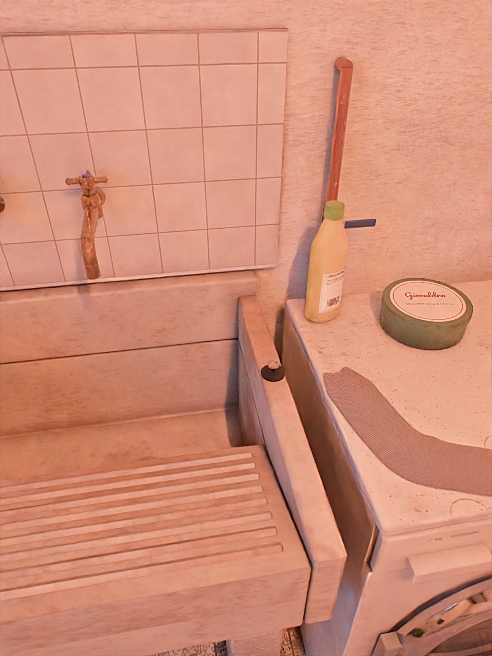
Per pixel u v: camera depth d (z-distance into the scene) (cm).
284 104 89.0
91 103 82.5
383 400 82.7
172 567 61.6
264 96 86.7
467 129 98.1
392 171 100.6
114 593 58.5
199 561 62.2
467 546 71.3
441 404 82.5
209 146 90.2
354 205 103.7
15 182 87.9
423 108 94.0
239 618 65.8
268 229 102.5
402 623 88.6
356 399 82.7
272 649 111.1
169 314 106.2
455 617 78.9
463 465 72.1
